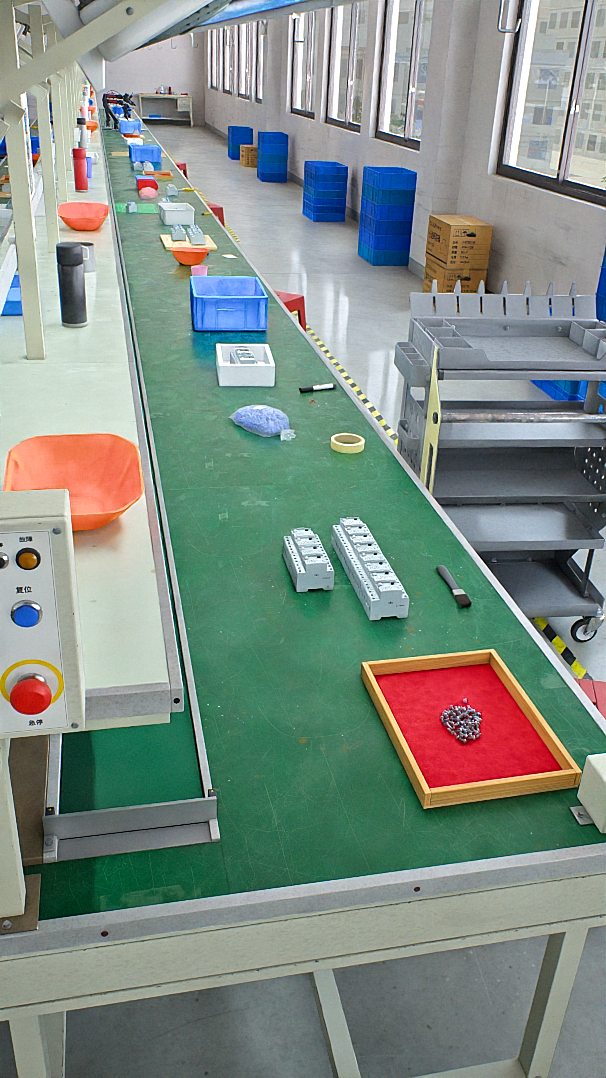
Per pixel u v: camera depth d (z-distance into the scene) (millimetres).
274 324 3855
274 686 1620
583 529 3129
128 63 25325
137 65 25394
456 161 8017
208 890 1216
